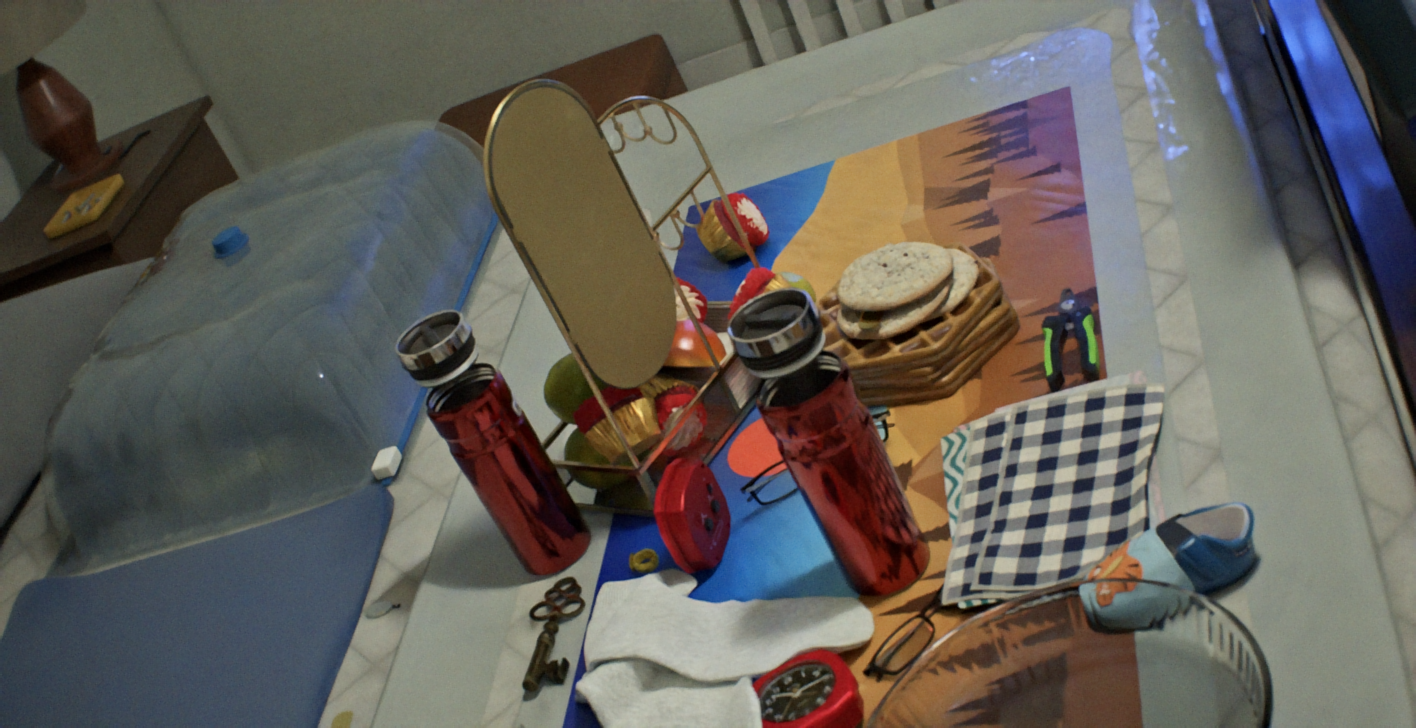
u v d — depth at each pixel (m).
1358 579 1.182
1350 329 1.419
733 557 1.497
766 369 1.273
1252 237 1.567
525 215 1.445
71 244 2.754
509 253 2.190
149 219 2.885
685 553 1.470
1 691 1.817
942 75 2.100
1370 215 1.663
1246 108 1.753
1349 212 1.684
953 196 1.844
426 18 3.755
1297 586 1.202
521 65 3.794
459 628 1.581
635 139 1.570
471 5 3.727
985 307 1.570
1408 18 1.317
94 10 3.566
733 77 3.746
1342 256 1.542
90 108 3.015
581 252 1.494
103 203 2.814
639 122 3.398
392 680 1.557
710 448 1.632
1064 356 1.535
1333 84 1.887
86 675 1.772
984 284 1.594
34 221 2.958
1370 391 1.347
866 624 1.347
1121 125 1.829
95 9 3.570
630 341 1.541
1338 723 1.088
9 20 2.809
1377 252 1.612
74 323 2.353
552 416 1.821
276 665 1.643
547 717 1.429
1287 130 1.712
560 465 1.615
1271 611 1.194
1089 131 1.846
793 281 1.716
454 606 1.613
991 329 1.569
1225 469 1.334
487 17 3.739
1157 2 2.029
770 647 1.371
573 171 1.485
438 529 1.733
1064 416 1.455
